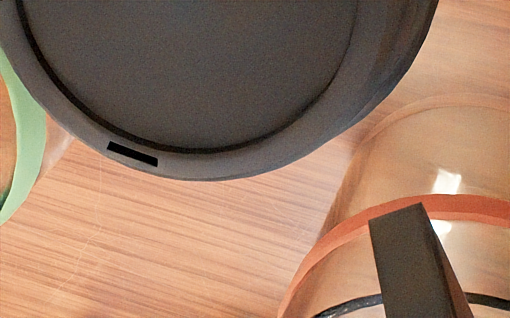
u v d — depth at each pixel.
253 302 0.292
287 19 0.131
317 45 0.131
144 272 0.298
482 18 0.230
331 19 0.129
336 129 0.135
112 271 0.301
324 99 0.132
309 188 0.267
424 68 0.240
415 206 0.071
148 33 0.137
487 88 0.238
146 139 0.145
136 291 0.303
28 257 0.308
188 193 0.279
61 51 0.142
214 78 0.138
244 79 0.136
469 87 0.239
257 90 0.137
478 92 0.239
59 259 0.305
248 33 0.133
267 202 0.273
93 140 0.145
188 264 0.292
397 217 0.071
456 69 0.238
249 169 0.140
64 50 0.142
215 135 0.141
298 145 0.136
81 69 0.142
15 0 0.138
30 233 0.303
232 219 0.279
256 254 0.283
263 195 0.272
